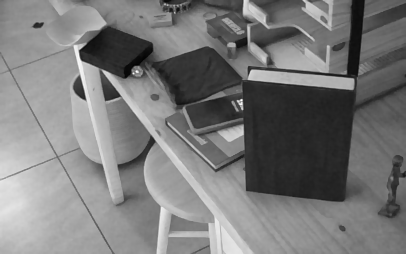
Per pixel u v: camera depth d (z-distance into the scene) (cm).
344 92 87.2
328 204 100.9
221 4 144.2
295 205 101.3
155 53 134.3
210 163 108.7
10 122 238.1
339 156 94.9
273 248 95.3
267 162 98.9
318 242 95.6
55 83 254.1
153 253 189.3
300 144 95.0
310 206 100.9
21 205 206.6
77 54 167.4
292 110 91.2
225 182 105.9
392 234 95.6
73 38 138.6
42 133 232.3
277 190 102.4
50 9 297.4
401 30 111.5
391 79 118.0
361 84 114.4
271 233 97.5
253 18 139.3
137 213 201.3
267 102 91.3
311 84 88.9
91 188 210.4
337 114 89.9
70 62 264.1
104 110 180.3
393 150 108.8
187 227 195.9
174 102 119.1
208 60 128.9
